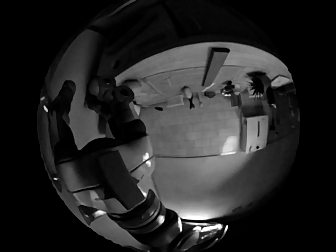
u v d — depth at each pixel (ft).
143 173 0.198
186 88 1.404
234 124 2.011
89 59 1.055
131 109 0.257
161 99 2.291
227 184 2.138
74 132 0.947
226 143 2.138
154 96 1.867
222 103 2.098
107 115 0.295
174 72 0.905
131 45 0.873
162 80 1.103
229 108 2.032
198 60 0.664
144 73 0.832
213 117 2.236
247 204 1.508
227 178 2.148
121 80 0.844
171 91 1.681
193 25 0.462
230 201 2.013
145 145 0.223
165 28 0.661
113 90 0.223
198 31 0.429
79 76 0.945
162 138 2.849
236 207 1.806
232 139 2.060
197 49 0.496
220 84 1.352
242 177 1.903
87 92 1.255
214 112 2.212
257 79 0.639
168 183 3.001
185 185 2.745
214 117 2.225
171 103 2.201
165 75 0.960
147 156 0.227
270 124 1.397
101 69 1.211
